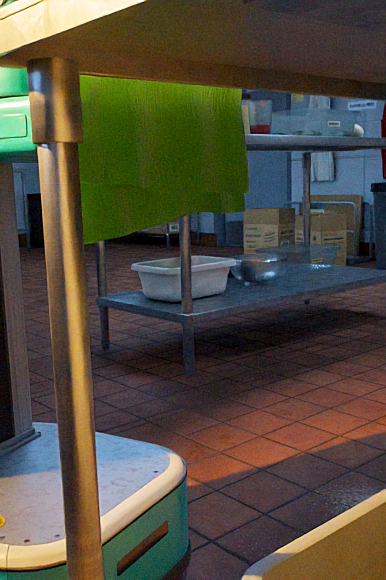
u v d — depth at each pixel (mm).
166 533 1097
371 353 2749
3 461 1196
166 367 2636
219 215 7085
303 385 2358
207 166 945
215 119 956
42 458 1203
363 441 1850
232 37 713
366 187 5611
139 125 853
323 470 1676
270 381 2415
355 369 2531
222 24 651
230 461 1746
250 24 655
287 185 6260
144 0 453
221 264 2777
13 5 591
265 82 936
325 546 796
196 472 1687
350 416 2043
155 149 890
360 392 2264
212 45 752
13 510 1015
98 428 2008
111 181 846
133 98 847
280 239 5477
